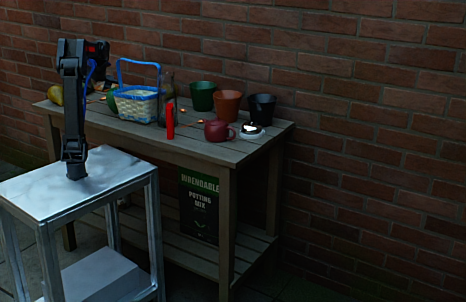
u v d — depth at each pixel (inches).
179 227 85.60
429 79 63.35
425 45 62.20
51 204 58.06
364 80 68.09
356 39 66.65
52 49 101.38
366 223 75.98
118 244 81.02
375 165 71.69
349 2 65.25
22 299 68.74
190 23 80.31
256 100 75.04
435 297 74.10
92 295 67.69
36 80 108.06
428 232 71.06
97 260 74.50
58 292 60.34
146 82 90.47
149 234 72.06
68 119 62.19
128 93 76.52
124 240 82.22
